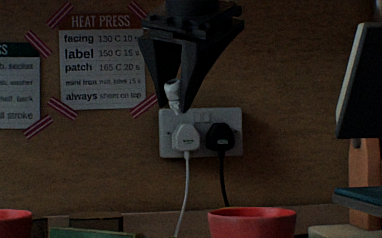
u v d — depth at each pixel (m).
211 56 0.792
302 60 1.344
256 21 1.329
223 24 0.797
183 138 1.240
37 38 1.257
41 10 1.262
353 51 0.990
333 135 1.353
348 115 1.029
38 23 1.261
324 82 1.351
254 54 1.328
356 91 1.000
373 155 1.130
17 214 0.950
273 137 1.333
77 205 1.269
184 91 0.765
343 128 1.046
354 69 0.977
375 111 1.030
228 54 1.319
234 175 1.319
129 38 1.286
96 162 1.276
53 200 1.262
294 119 1.340
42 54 1.259
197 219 1.290
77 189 1.270
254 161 1.326
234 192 1.319
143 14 1.290
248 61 1.326
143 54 0.775
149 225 1.275
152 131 1.294
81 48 1.271
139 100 1.288
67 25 1.267
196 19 0.744
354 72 0.979
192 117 1.270
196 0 0.746
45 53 1.260
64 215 1.265
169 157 1.263
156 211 1.293
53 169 1.263
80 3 1.274
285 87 1.338
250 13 1.328
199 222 1.291
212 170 1.312
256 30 1.329
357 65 0.970
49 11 1.264
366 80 0.989
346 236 1.084
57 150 1.264
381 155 1.156
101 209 1.276
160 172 1.295
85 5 1.275
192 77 0.772
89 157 1.274
